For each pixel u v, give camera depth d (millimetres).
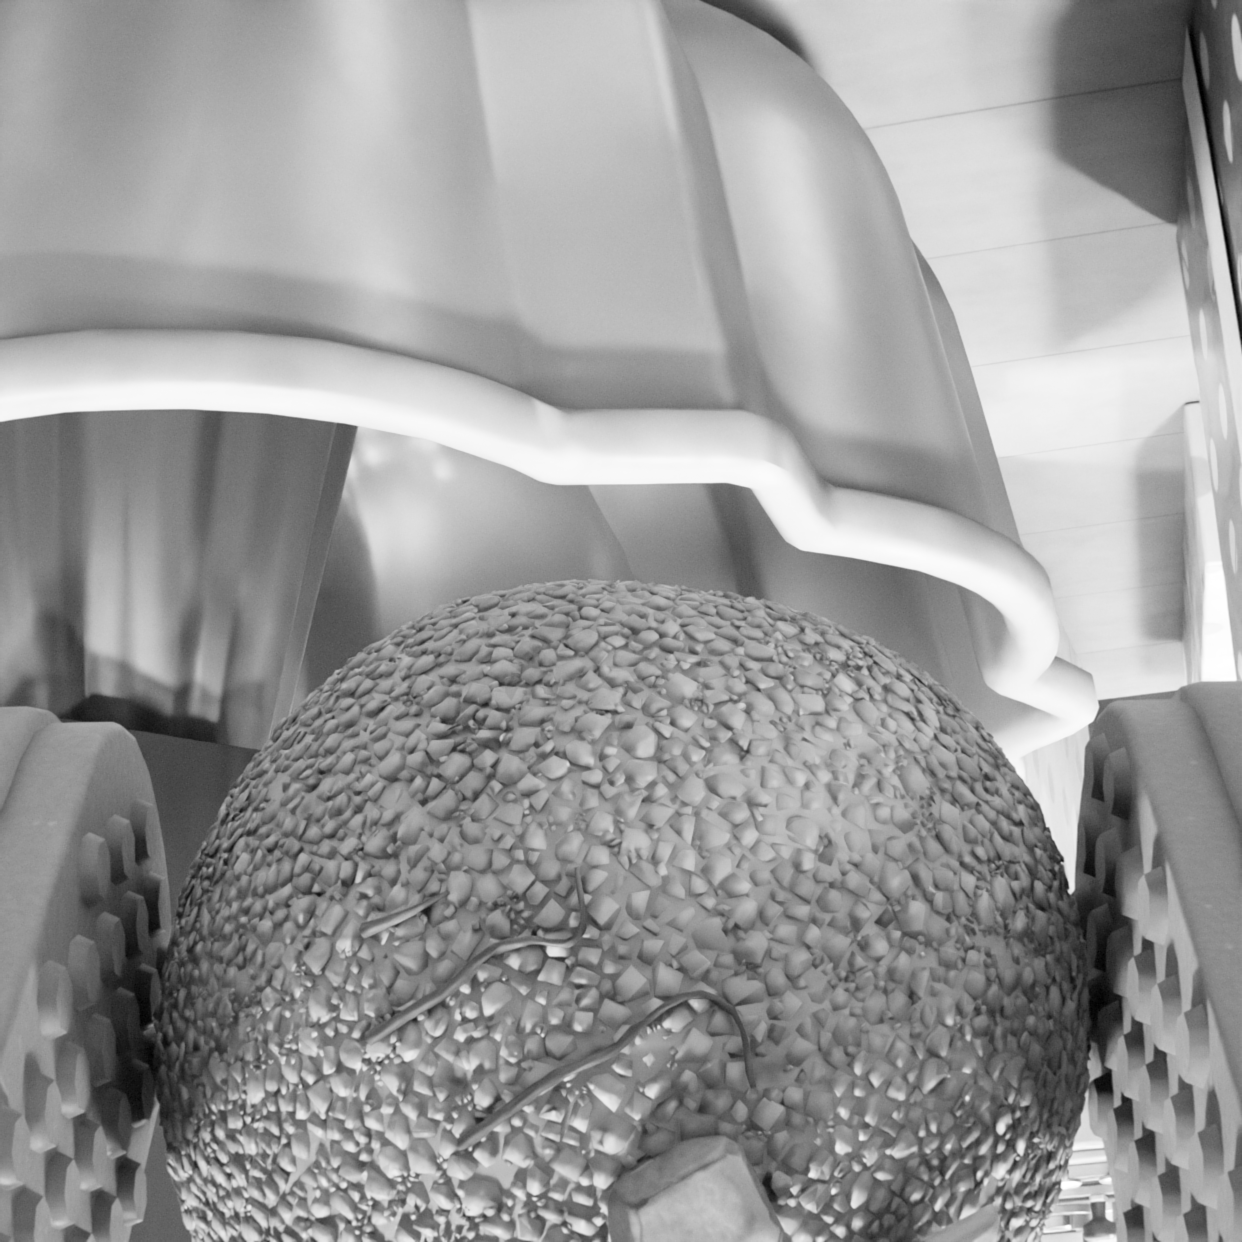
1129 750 97
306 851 93
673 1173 82
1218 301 316
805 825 88
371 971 88
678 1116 84
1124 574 524
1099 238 374
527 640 94
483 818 88
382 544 435
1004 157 350
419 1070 86
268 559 314
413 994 87
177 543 303
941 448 262
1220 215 307
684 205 236
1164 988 88
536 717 90
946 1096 88
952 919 89
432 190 225
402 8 235
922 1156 87
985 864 92
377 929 88
